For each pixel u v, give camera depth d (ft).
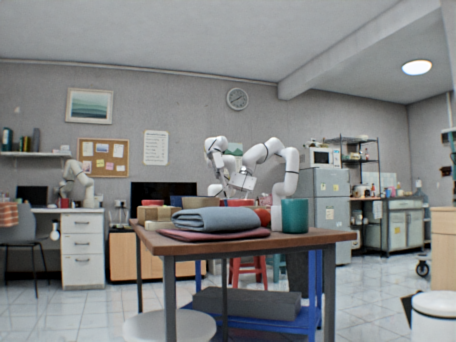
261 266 9.710
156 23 9.000
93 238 9.431
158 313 3.491
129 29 9.237
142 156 11.939
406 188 16.803
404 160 16.899
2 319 6.366
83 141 11.156
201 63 12.033
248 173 5.943
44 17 8.092
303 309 6.393
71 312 7.287
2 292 8.369
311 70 11.791
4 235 8.155
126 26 9.049
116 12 8.259
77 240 9.251
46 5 7.544
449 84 13.762
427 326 3.480
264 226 3.556
